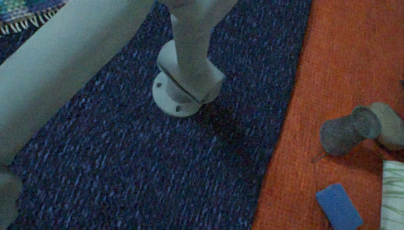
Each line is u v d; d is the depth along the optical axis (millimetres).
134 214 629
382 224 699
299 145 773
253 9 855
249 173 708
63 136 641
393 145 790
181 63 517
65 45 199
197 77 590
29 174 605
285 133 774
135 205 635
